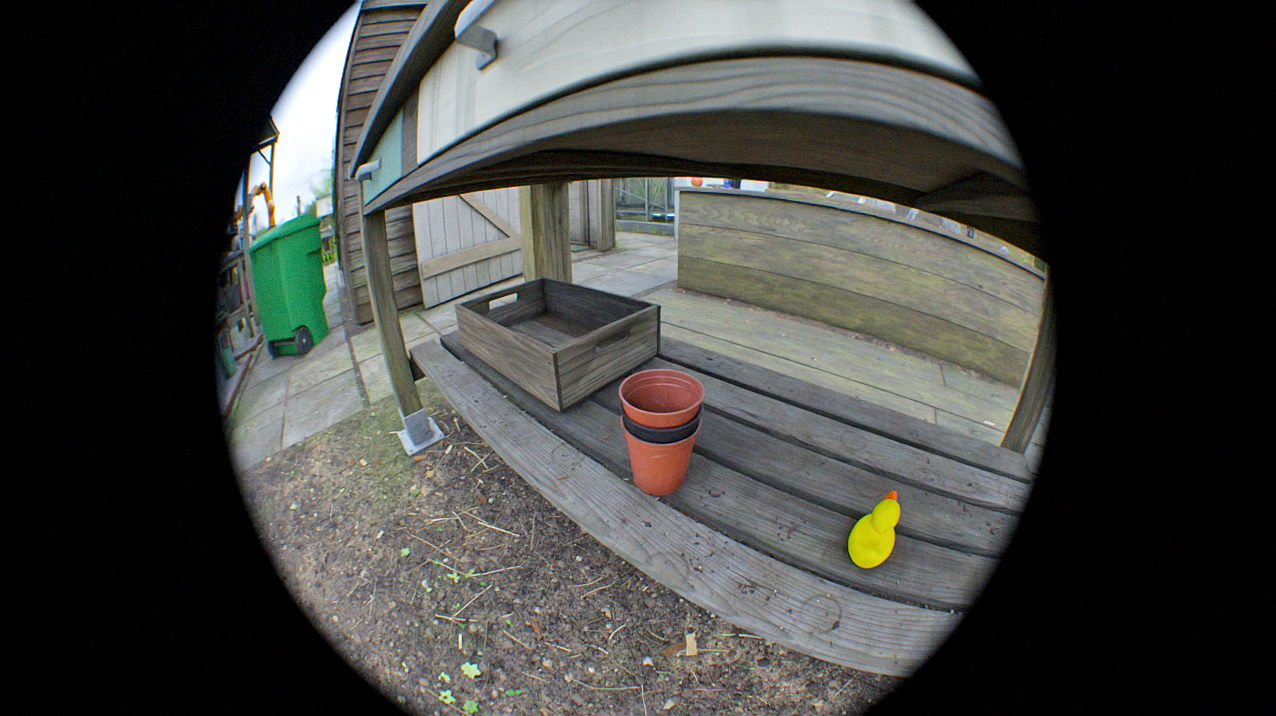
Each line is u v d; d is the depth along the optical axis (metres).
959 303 1.153
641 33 0.090
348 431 0.895
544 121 0.136
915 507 0.352
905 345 1.433
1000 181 0.074
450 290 2.158
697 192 2.010
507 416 0.619
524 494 0.773
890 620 0.212
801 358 1.380
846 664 0.192
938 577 0.230
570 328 0.941
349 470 0.735
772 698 0.305
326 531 0.512
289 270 1.234
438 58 0.196
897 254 1.349
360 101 1.302
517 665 0.379
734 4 0.068
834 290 1.646
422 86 0.221
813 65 0.065
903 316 1.407
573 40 0.108
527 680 0.355
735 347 1.487
